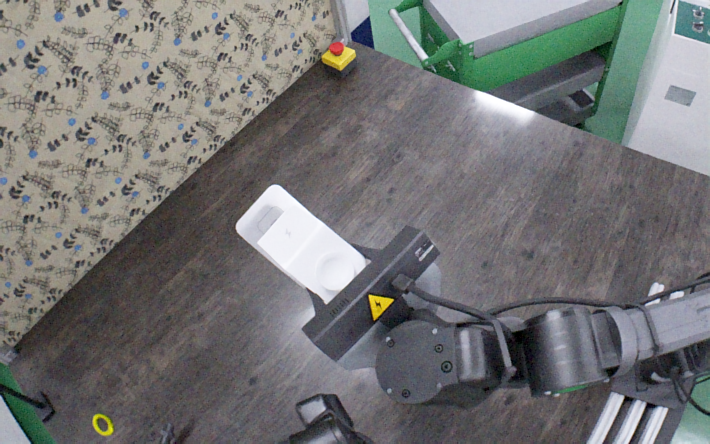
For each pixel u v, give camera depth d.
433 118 1.073
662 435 0.450
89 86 0.669
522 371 0.250
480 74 1.406
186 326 0.643
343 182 0.930
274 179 0.935
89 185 0.695
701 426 0.847
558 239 0.796
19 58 0.536
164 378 0.547
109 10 0.677
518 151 0.980
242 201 0.885
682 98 1.182
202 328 0.645
